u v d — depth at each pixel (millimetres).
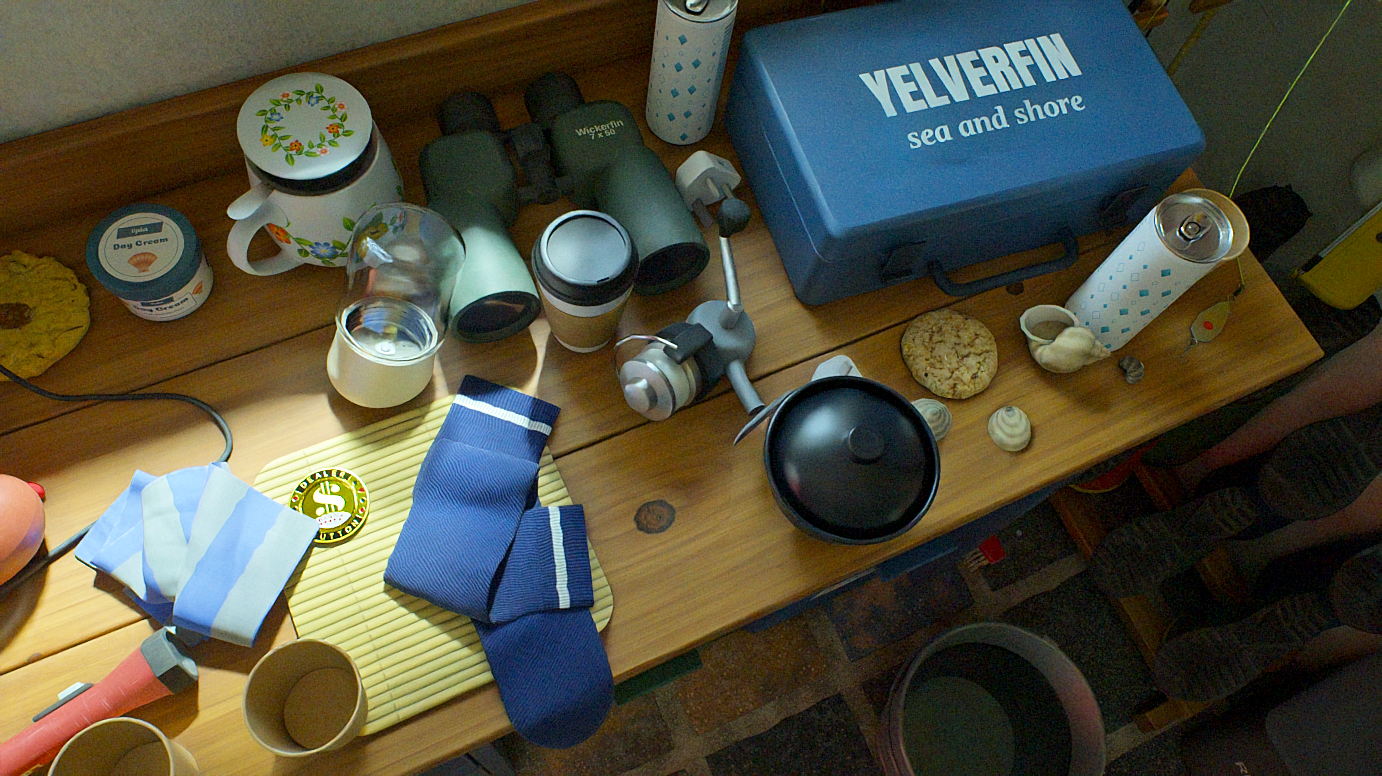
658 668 1067
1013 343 765
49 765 585
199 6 630
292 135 627
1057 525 1672
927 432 639
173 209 671
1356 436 1194
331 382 691
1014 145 707
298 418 679
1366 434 1203
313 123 632
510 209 726
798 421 623
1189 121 734
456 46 727
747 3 825
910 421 635
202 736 600
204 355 688
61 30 604
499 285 663
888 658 1560
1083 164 708
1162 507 1639
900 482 609
